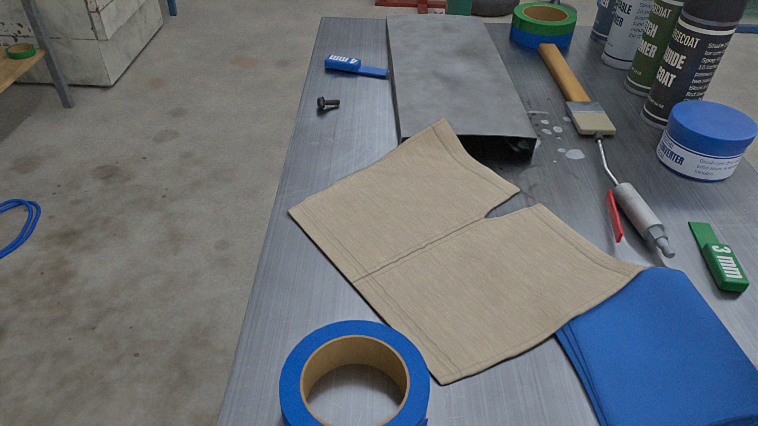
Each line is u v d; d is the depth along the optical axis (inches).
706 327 18.13
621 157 27.36
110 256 67.64
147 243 69.59
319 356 16.52
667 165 26.76
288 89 102.20
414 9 136.19
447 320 18.92
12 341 57.79
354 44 36.81
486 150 27.44
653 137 28.91
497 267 20.90
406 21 37.13
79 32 92.60
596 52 37.09
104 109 94.27
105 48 96.33
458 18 37.85
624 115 30.64
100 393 53.53
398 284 20.12
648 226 22.17
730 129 25.18
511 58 35.94
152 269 66.20
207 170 81.92
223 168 82.45
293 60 111.72
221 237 70.89
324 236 21.99
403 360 16.14
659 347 18.10
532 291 19.90
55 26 91.99
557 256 21.55
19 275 64.81
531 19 36.87
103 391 53.70
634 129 29.48
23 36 93.26
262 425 15.95
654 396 16.79
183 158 84.06
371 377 17.29
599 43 38.28
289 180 25.01
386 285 20.07
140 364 56.11
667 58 27.96
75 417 51.59
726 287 20.51
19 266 65.89
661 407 16.54
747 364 17.46
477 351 17.91
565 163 26.79
